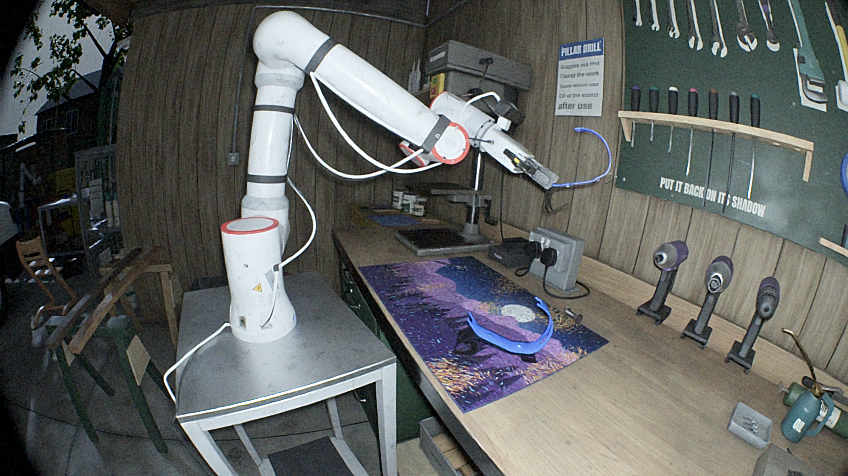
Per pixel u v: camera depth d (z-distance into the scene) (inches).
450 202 69.02
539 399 17.11
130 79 37.53
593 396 17.08
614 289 32.98
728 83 17.02
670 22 19.66
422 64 77.96
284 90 19.88
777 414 9.68
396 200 80.47
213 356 15.54
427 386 18.65
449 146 20.98
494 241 52.70
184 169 55.24
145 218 51.66
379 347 20.64
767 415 10.22
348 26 64.65
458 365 20.26
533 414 15.81
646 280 29.80
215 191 61.58
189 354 14.63
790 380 11.38
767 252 16.34
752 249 17.95
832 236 8.81
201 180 58.69
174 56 43.33
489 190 56.06
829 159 8.25
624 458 11.57
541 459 12.41
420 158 24.75
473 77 39.02
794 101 10.57
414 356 20.87
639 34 24.75
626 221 32.04
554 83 39.39
